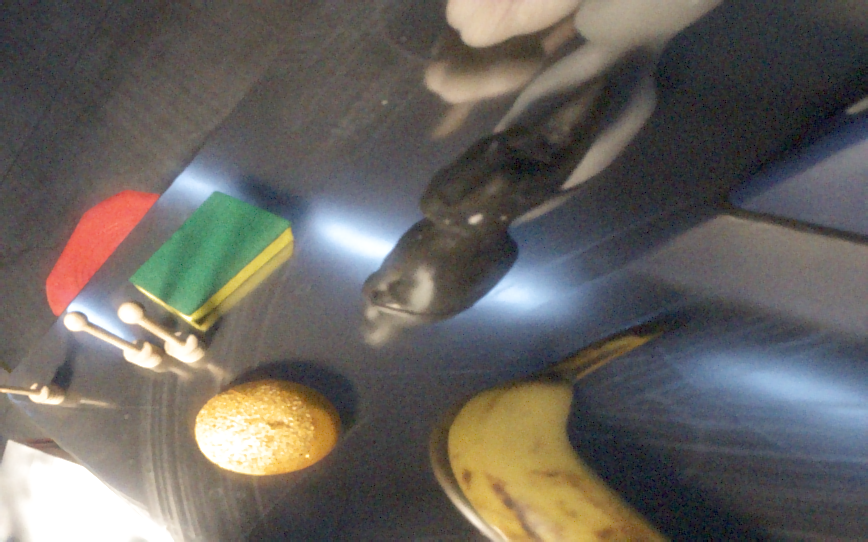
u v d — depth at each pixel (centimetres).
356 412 20.7
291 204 22.1
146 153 103.2
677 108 14.6
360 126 20.2
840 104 12.6
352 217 20.6
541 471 14.7
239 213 21.6
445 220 12.1
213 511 25.1
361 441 20.7
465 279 15.5
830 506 13.1
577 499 14.1
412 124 19.1
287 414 19.6
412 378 19.4
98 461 29.8
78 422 30.8
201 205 22.8
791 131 13.2
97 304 29.5
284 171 22.3
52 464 45.6
